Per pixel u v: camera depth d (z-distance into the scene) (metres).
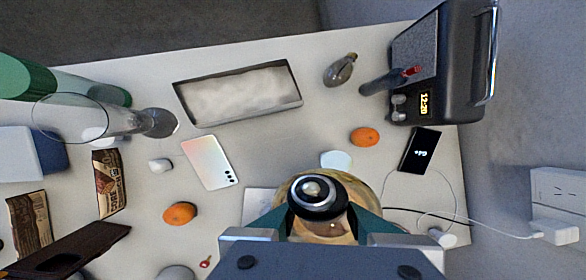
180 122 0.413
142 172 0.422
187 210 0.411
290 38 0.408
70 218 0.422
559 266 0.376
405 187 0.494
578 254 0.344
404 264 0.061
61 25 0.974
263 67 0.381
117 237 0.394
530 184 0.381
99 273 0.449
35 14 0.956
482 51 0.296
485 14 0.287
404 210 0.505
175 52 0.391
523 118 0.361
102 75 0.384
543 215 0.348
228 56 0.402
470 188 0.509
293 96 0.403
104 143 0.354
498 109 0.395
